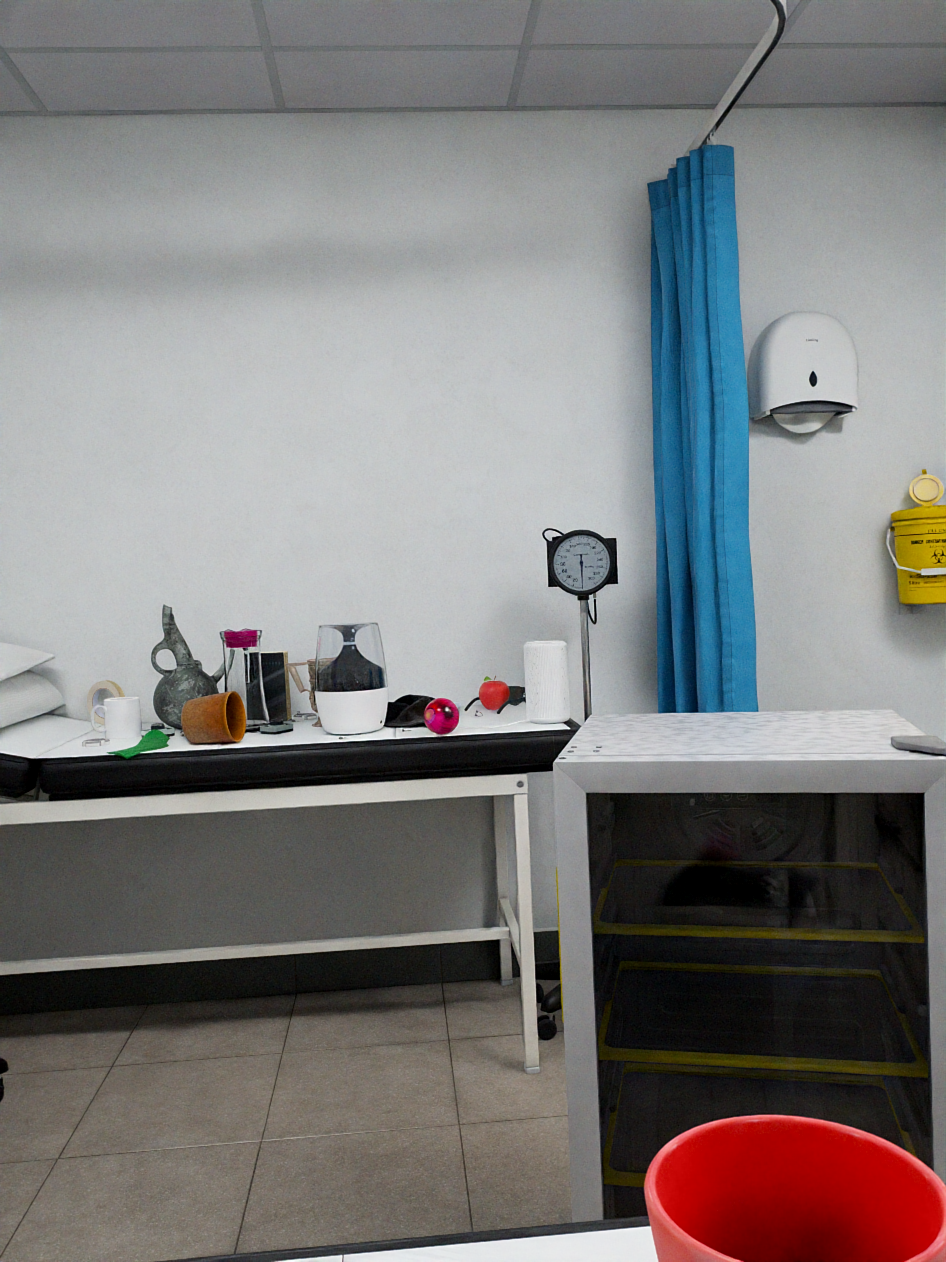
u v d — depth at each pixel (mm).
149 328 2714
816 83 2691
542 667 2340
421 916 2836
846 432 2872
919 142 2854
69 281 2694
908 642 2911
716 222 2483
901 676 2914
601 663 2846
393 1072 2331
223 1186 1911
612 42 2440
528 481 2809
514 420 2799
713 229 2484
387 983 2830
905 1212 395
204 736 2249
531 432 2804
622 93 2698
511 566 2815
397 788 2246
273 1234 1761
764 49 2119
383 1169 1943
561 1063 2338
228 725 2331
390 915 2829
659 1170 399
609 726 1605
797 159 2829
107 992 2772
